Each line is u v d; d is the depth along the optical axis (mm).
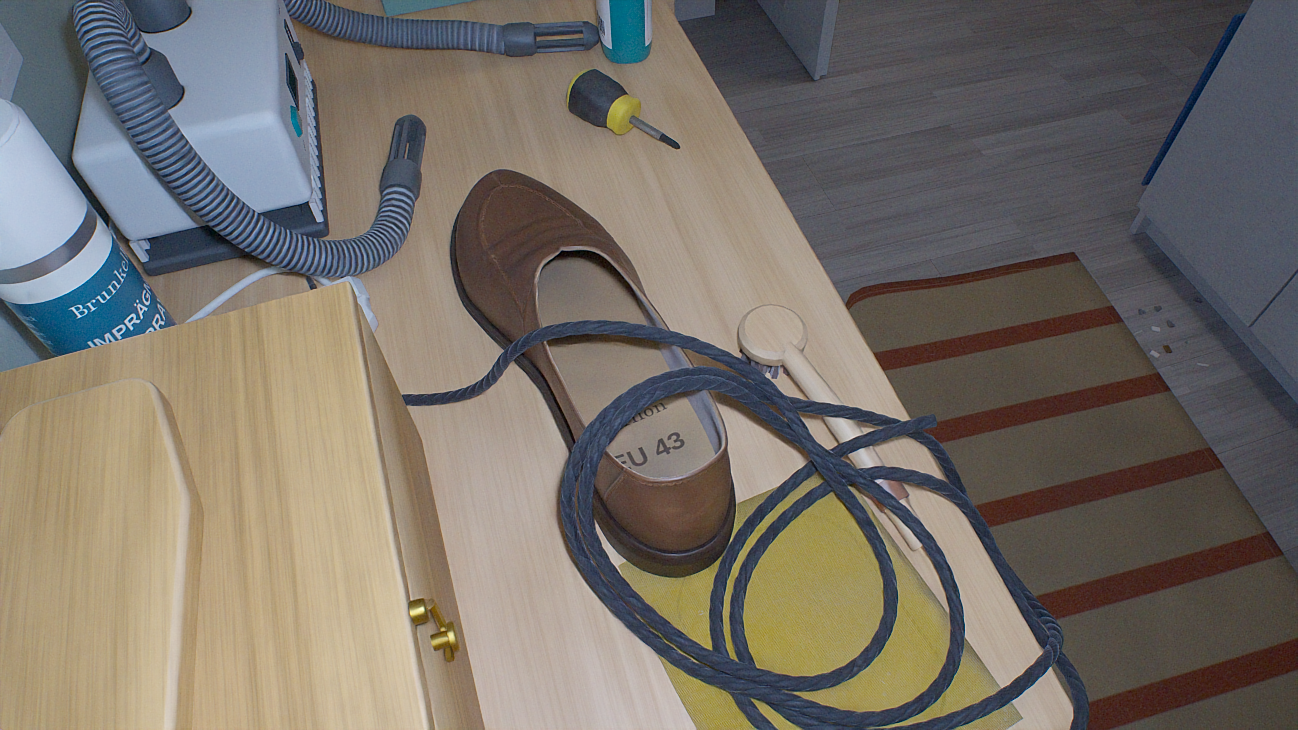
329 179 576
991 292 1665
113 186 454
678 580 399
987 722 358
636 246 534
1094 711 1187
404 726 242
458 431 453
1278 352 1462
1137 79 2098
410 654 255
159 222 482
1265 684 1202
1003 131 1971
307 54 667
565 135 600
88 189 549
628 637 385
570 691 371
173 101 457
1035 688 369
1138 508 1379
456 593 399
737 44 2191
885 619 380
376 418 314
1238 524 1358
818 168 1895
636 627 379
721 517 378
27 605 227
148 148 401
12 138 299
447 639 291
